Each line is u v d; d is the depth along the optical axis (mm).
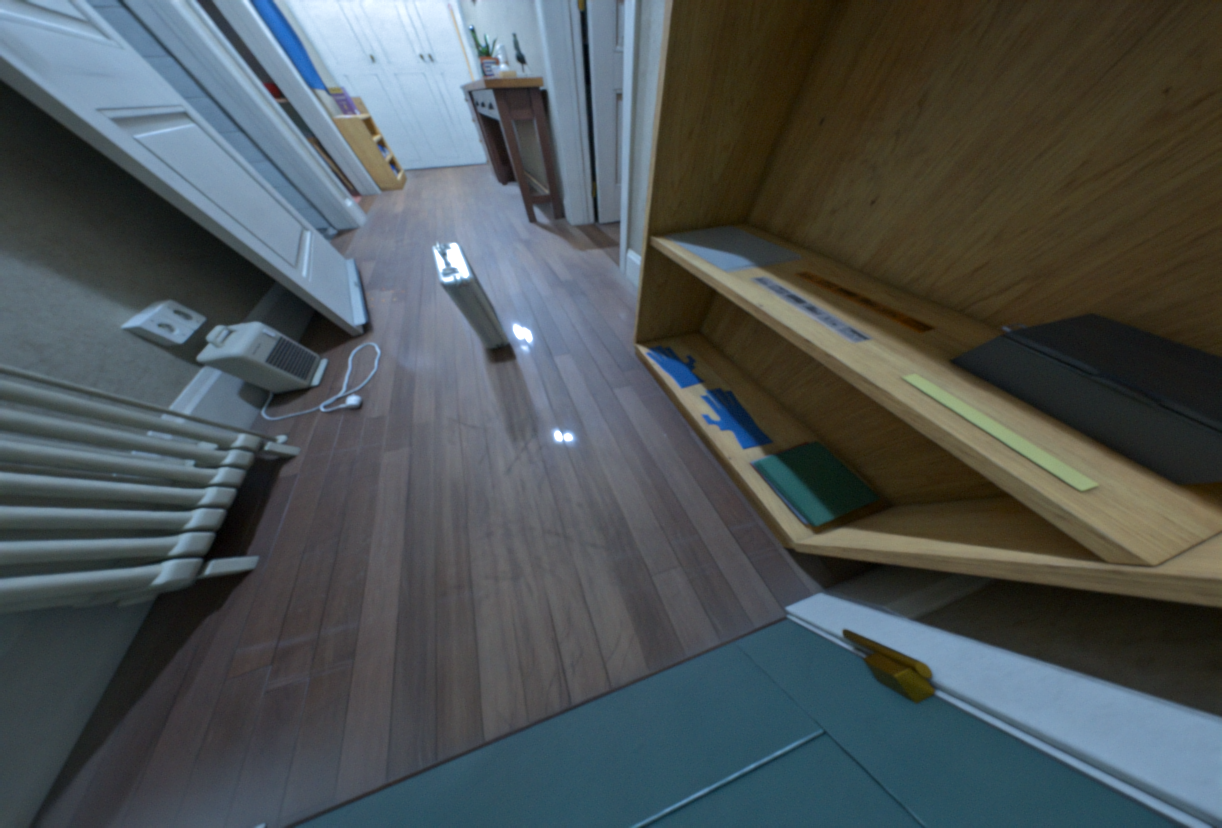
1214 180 219
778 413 730
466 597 547
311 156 1857
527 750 380
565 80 1378
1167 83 221
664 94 402
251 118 1532
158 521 501
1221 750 169
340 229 2093
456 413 863
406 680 472
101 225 715
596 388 921
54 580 390
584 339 1102
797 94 447
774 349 699
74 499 476
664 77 386
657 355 897
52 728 423
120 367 648
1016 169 296
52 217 640
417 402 898
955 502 456
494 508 663
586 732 378
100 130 566
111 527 456
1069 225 281
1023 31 265
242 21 1844
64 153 702
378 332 1169
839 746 259
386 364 1028
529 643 500
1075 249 283
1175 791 159
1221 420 191
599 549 599
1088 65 245
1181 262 241
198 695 466
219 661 493
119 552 450
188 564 508
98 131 563
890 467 543
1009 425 252
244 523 654
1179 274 243
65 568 445
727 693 368
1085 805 173
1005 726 228
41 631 443
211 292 907
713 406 749
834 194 456
